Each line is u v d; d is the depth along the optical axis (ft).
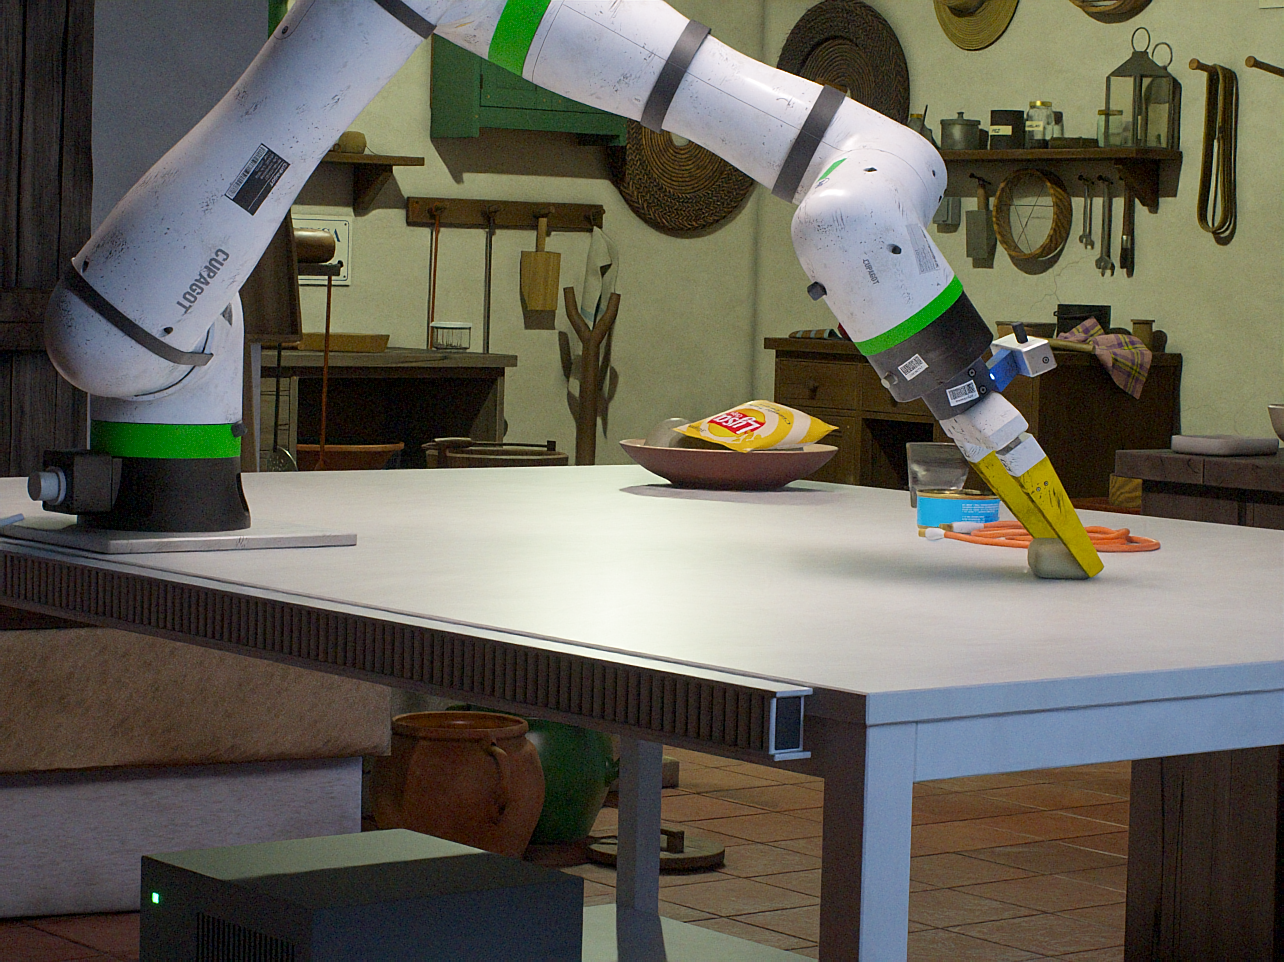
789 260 34.095
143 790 17.225
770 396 34.370
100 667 16.867
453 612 7.905
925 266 8.984
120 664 16.924
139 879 17.241
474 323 32.333
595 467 13.672
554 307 32.597
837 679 6.819
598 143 32.629
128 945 16.464
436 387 30.975
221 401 9.555
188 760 17.141
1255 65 28.450
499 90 31.408
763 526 10.800
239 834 17.500
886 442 30.872
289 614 8.146
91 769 16.947
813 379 31.179
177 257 8.849
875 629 7.790
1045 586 8.988
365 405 31.548
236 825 17.489
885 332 9.001
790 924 17.461
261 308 20.590
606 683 7.132
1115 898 18.445
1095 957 16.832
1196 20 29.585
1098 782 22.662
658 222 33.546
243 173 8.850
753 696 6.744
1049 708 6.943
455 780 18.236
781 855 19.500
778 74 9.397
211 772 17.398
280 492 11.729
